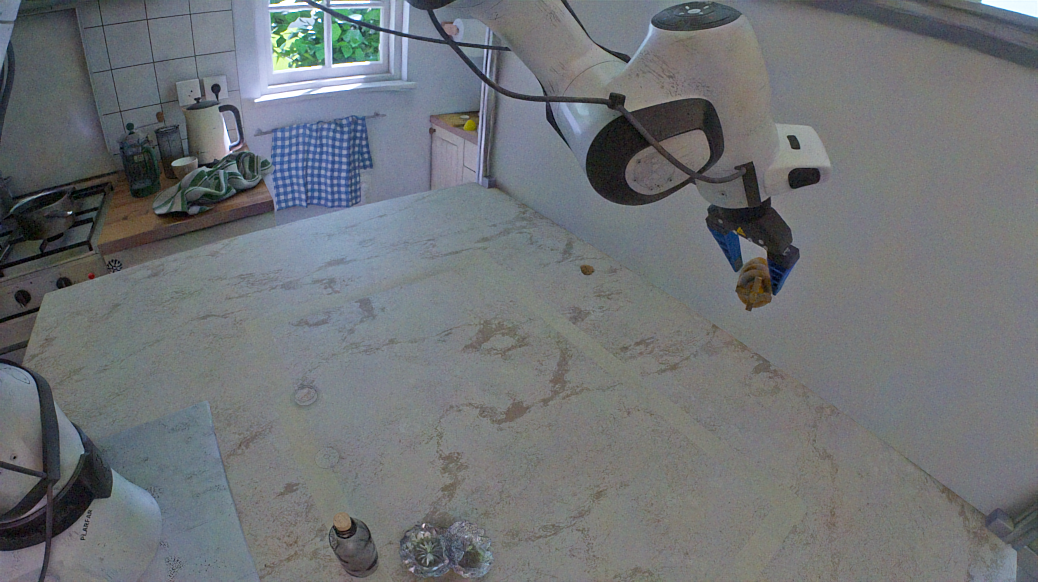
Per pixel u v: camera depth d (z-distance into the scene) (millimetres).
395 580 379
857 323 570
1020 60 313
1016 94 327
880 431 566
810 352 646
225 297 710
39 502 229
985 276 406
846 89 491
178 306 671
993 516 417
